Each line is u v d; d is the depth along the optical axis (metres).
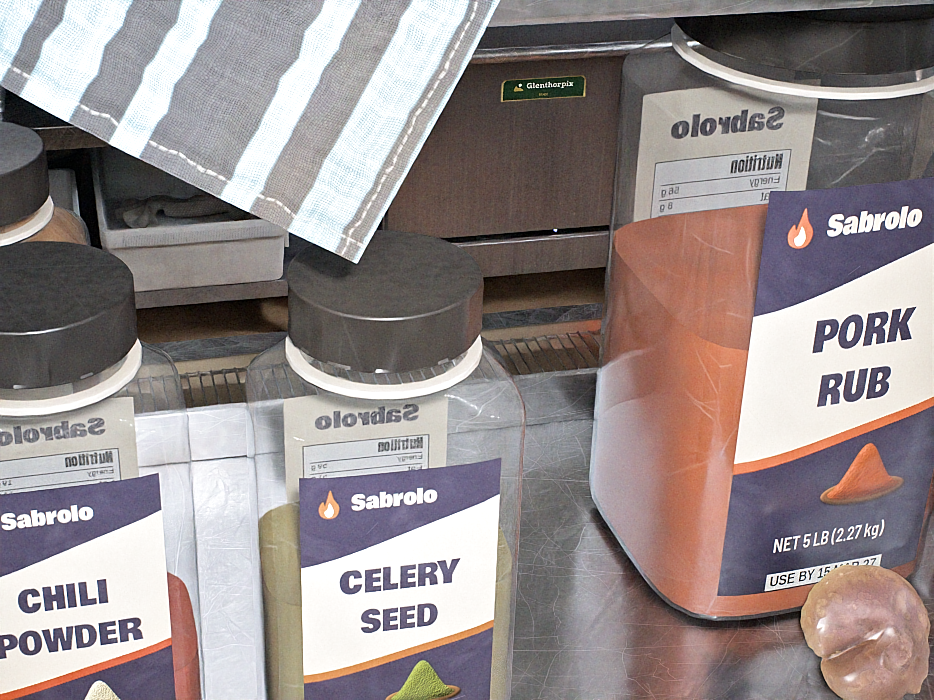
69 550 0.538
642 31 3.478
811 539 0.689
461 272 0.542
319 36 0.423
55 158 3.737
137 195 3.848
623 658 0.685
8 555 0.533
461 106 3.463
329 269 0.541
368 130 0.436
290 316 0.534
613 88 3.526
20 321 0.505
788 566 0.693
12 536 0.530
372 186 0.442
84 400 0.517
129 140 0.420
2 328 0.501
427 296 0.526
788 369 0.642
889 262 0.631
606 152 3.597
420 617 0.571
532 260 3.690
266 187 0.436
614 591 0.724
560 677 0.673
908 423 0.675
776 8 0.455
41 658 0.556
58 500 0.528
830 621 0.655
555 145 3.560
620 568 0.738
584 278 4.010
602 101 3.535
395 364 0.522
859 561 0.705
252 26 0.419
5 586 0.538
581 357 1.789
